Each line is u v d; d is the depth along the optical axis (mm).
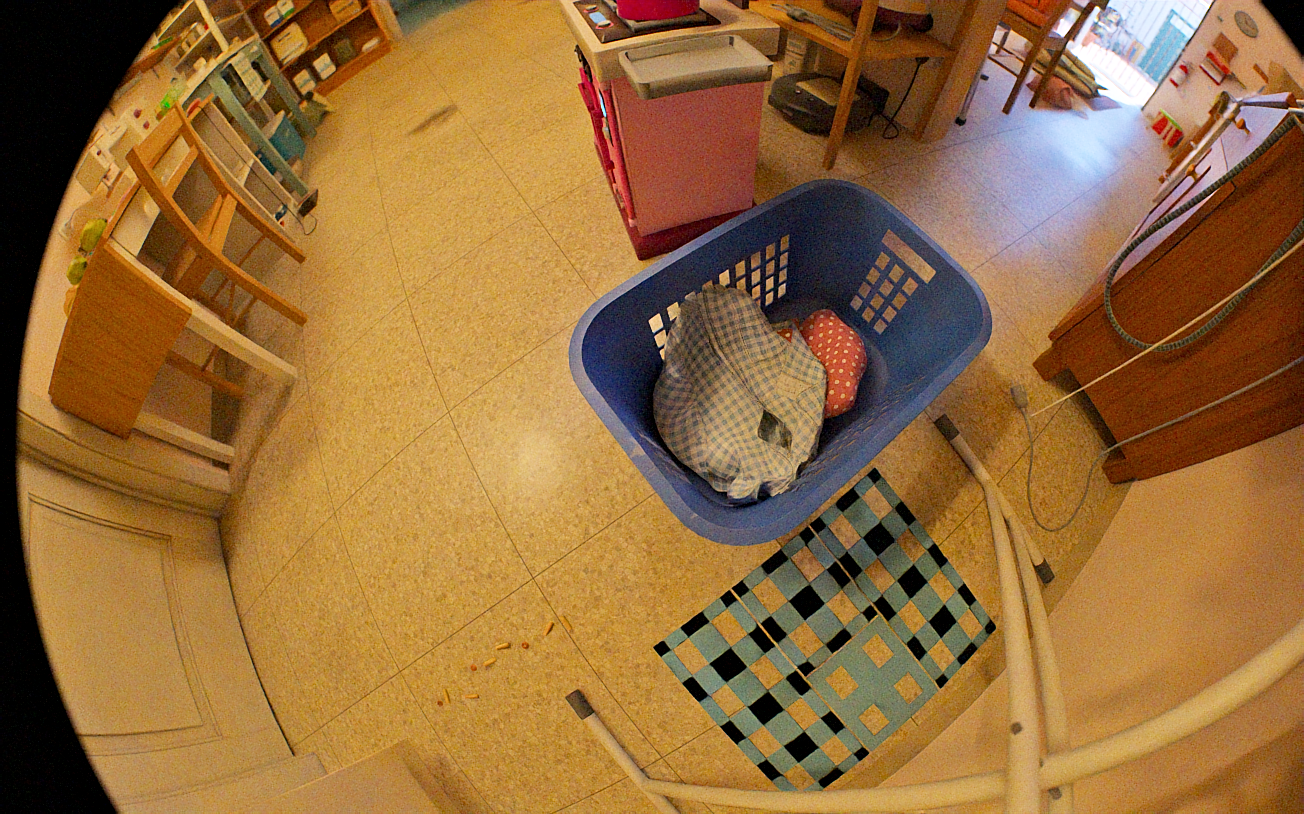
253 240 761
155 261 386
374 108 1194
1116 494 705
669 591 686
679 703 635
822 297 825
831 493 461
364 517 700
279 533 676
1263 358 266
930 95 854
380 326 821
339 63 1357
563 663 647
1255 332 266
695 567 698
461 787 562
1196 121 968
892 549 706
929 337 663
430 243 888
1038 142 1116
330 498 706
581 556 698
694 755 610
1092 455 762
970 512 727
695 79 371
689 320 647
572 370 495
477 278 851
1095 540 656
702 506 556
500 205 917
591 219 894
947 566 697
